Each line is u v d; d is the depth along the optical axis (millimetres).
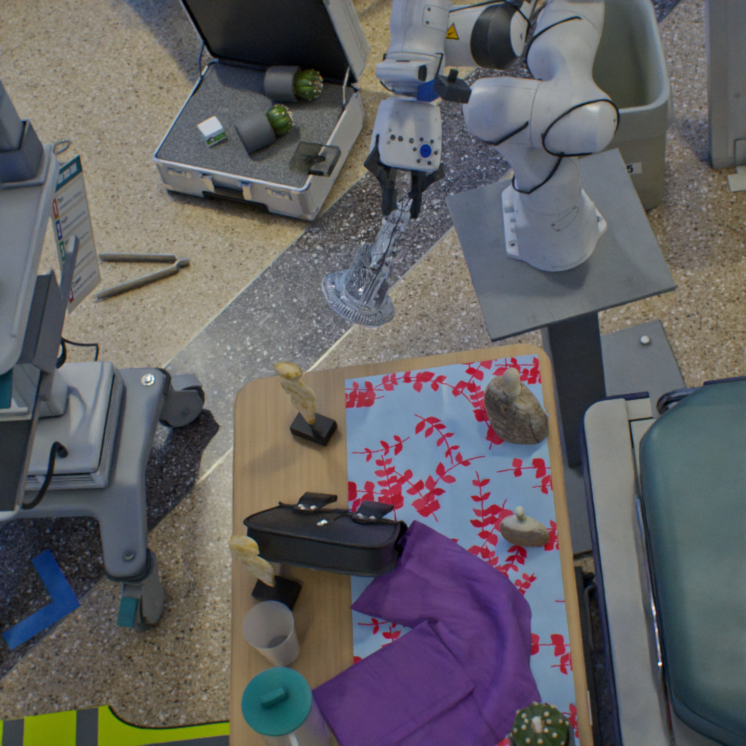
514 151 2585
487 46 2336
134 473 3347
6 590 3478
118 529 3276
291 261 3856
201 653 3308
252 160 3893
